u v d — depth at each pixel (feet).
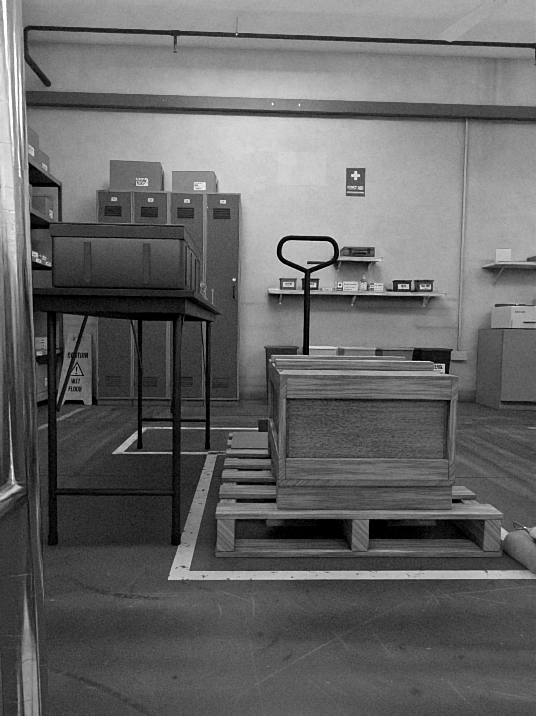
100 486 7.178
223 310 14.641
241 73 15.734
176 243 4.766
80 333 5.841
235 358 14.728
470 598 4.289
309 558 5.000
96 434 10.691
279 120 15.851
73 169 15.714
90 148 15.698
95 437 10.396
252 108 15.563
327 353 15.142
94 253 4.745
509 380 14.879
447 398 5.047
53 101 15.348
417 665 3.414
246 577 4.593
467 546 5.199
